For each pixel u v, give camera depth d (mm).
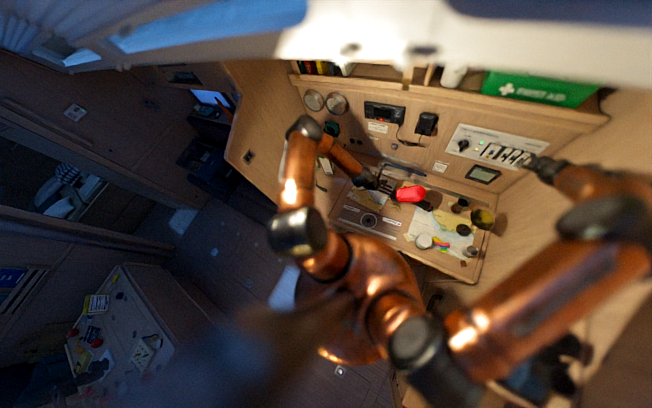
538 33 148
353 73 741
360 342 417
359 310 435
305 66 773
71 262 1427
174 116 1759
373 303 432
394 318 345
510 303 216
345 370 1348
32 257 1214
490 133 611
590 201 226
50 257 1302
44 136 1088
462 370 220
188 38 353
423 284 1474
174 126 1794
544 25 142
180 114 1799
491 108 524
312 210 394
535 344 191
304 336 107
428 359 224
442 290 1061
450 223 851
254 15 326
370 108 779
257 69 679
